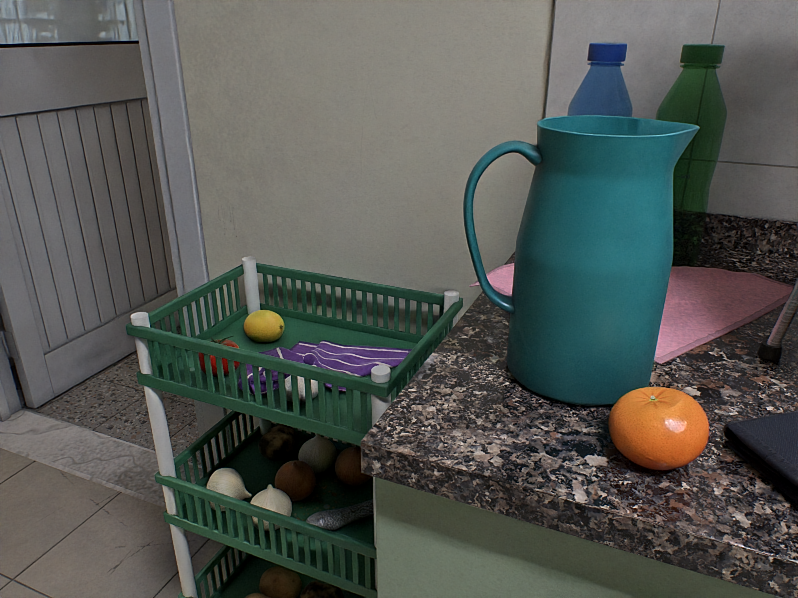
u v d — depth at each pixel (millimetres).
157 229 2420
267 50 1044
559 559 453
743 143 809
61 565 1461
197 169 1195
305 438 1296
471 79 927
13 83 1798
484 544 477
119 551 1500
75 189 2052
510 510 432
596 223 450
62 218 2025
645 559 424
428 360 577
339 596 1226
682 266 771
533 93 899
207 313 1098
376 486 500
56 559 1477
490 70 912
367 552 906
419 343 885
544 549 455
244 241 1214
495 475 430
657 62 814
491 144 951
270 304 1247
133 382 2207
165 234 2463
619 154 432
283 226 1164
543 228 475
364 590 943
